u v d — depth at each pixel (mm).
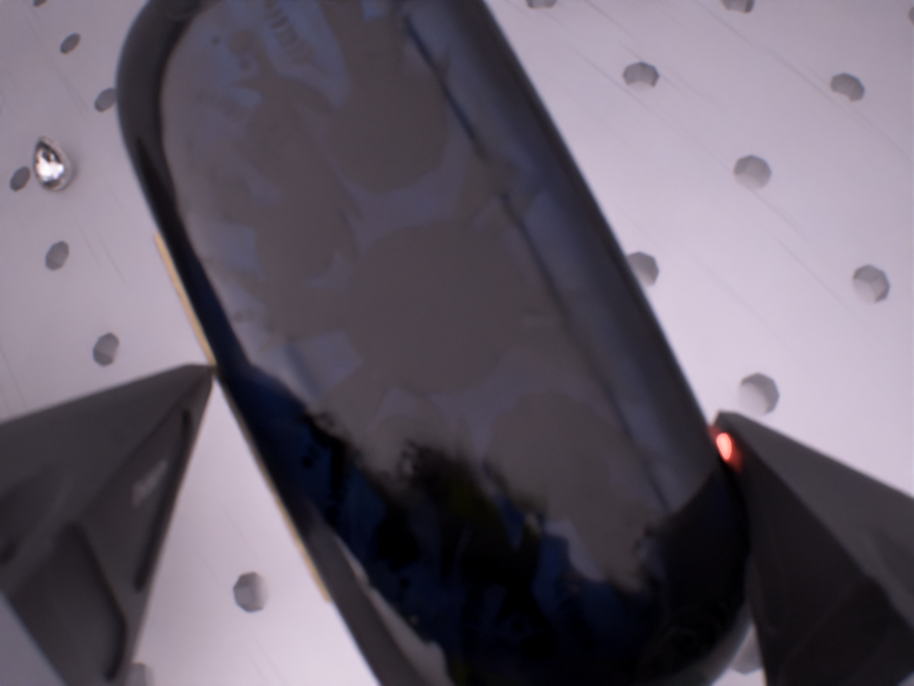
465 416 100
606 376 101
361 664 191
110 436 86
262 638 198
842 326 191
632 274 107
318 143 102
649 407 102
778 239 202
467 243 101
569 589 98
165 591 207
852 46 215
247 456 215
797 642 84
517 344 100
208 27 105
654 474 100
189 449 107
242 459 215
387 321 101
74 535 69
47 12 300
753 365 194
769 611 94
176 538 212
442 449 100
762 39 222
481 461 100
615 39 232
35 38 295
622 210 214
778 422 188
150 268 242
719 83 220
